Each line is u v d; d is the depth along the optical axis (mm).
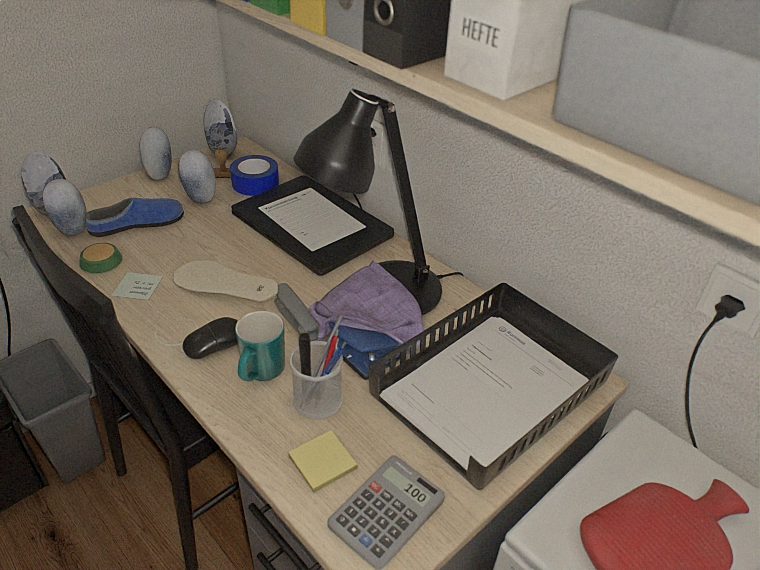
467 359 1126
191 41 1632
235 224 1433
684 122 591
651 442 1019
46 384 1796
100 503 1699
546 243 1141
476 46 734
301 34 927
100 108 1556
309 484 922
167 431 1238
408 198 1129
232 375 1086
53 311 1745
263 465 952
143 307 1209
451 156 1227
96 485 1739
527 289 1224
